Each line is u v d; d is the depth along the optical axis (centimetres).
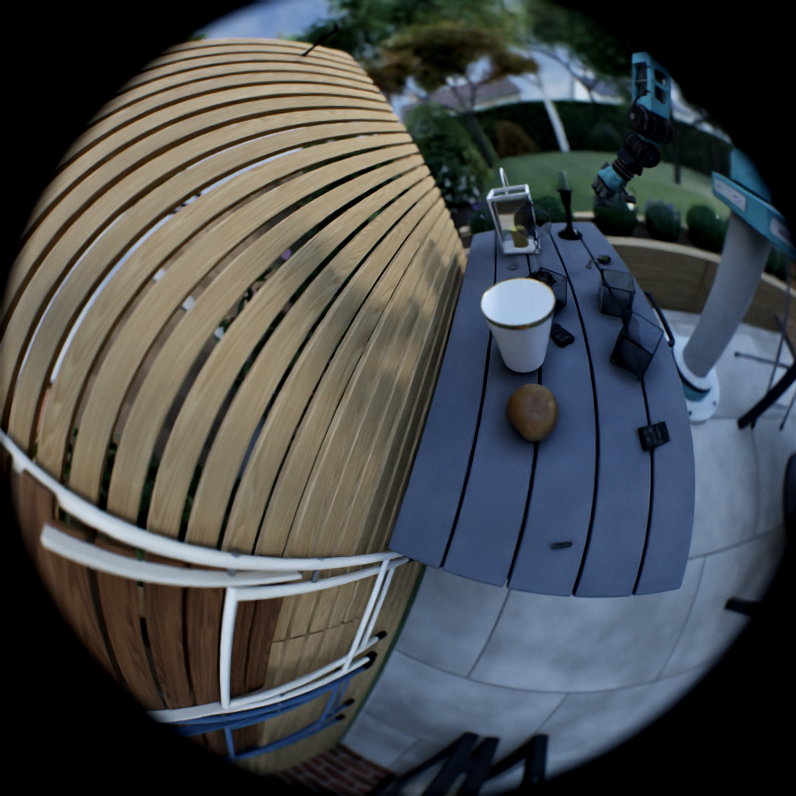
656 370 24.8
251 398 24.5
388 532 50.8
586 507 23.2
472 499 32.8
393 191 47.5
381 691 36.6
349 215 35.9
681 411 18.9
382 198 43.9
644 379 25.9
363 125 32.8
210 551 13.2
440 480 37.1
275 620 18.4
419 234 60.4
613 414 27.2
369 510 44.6
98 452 6.5
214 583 11.2
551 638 33.6
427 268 65.1
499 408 38.9
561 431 31.1
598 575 16.4
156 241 10.4
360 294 41.0
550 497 27.0
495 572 24.6
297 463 30.5
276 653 17.6
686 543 8.9
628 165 13.7
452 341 53.1
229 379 21.8
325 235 32.0
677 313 59.5
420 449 42.2
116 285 7.5
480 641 44.6
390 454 51.0
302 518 30.3
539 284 30.7
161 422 14.2
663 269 50.7
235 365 22.4
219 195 15.1
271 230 23.6
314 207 28.9
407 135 51.6
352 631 36.4
